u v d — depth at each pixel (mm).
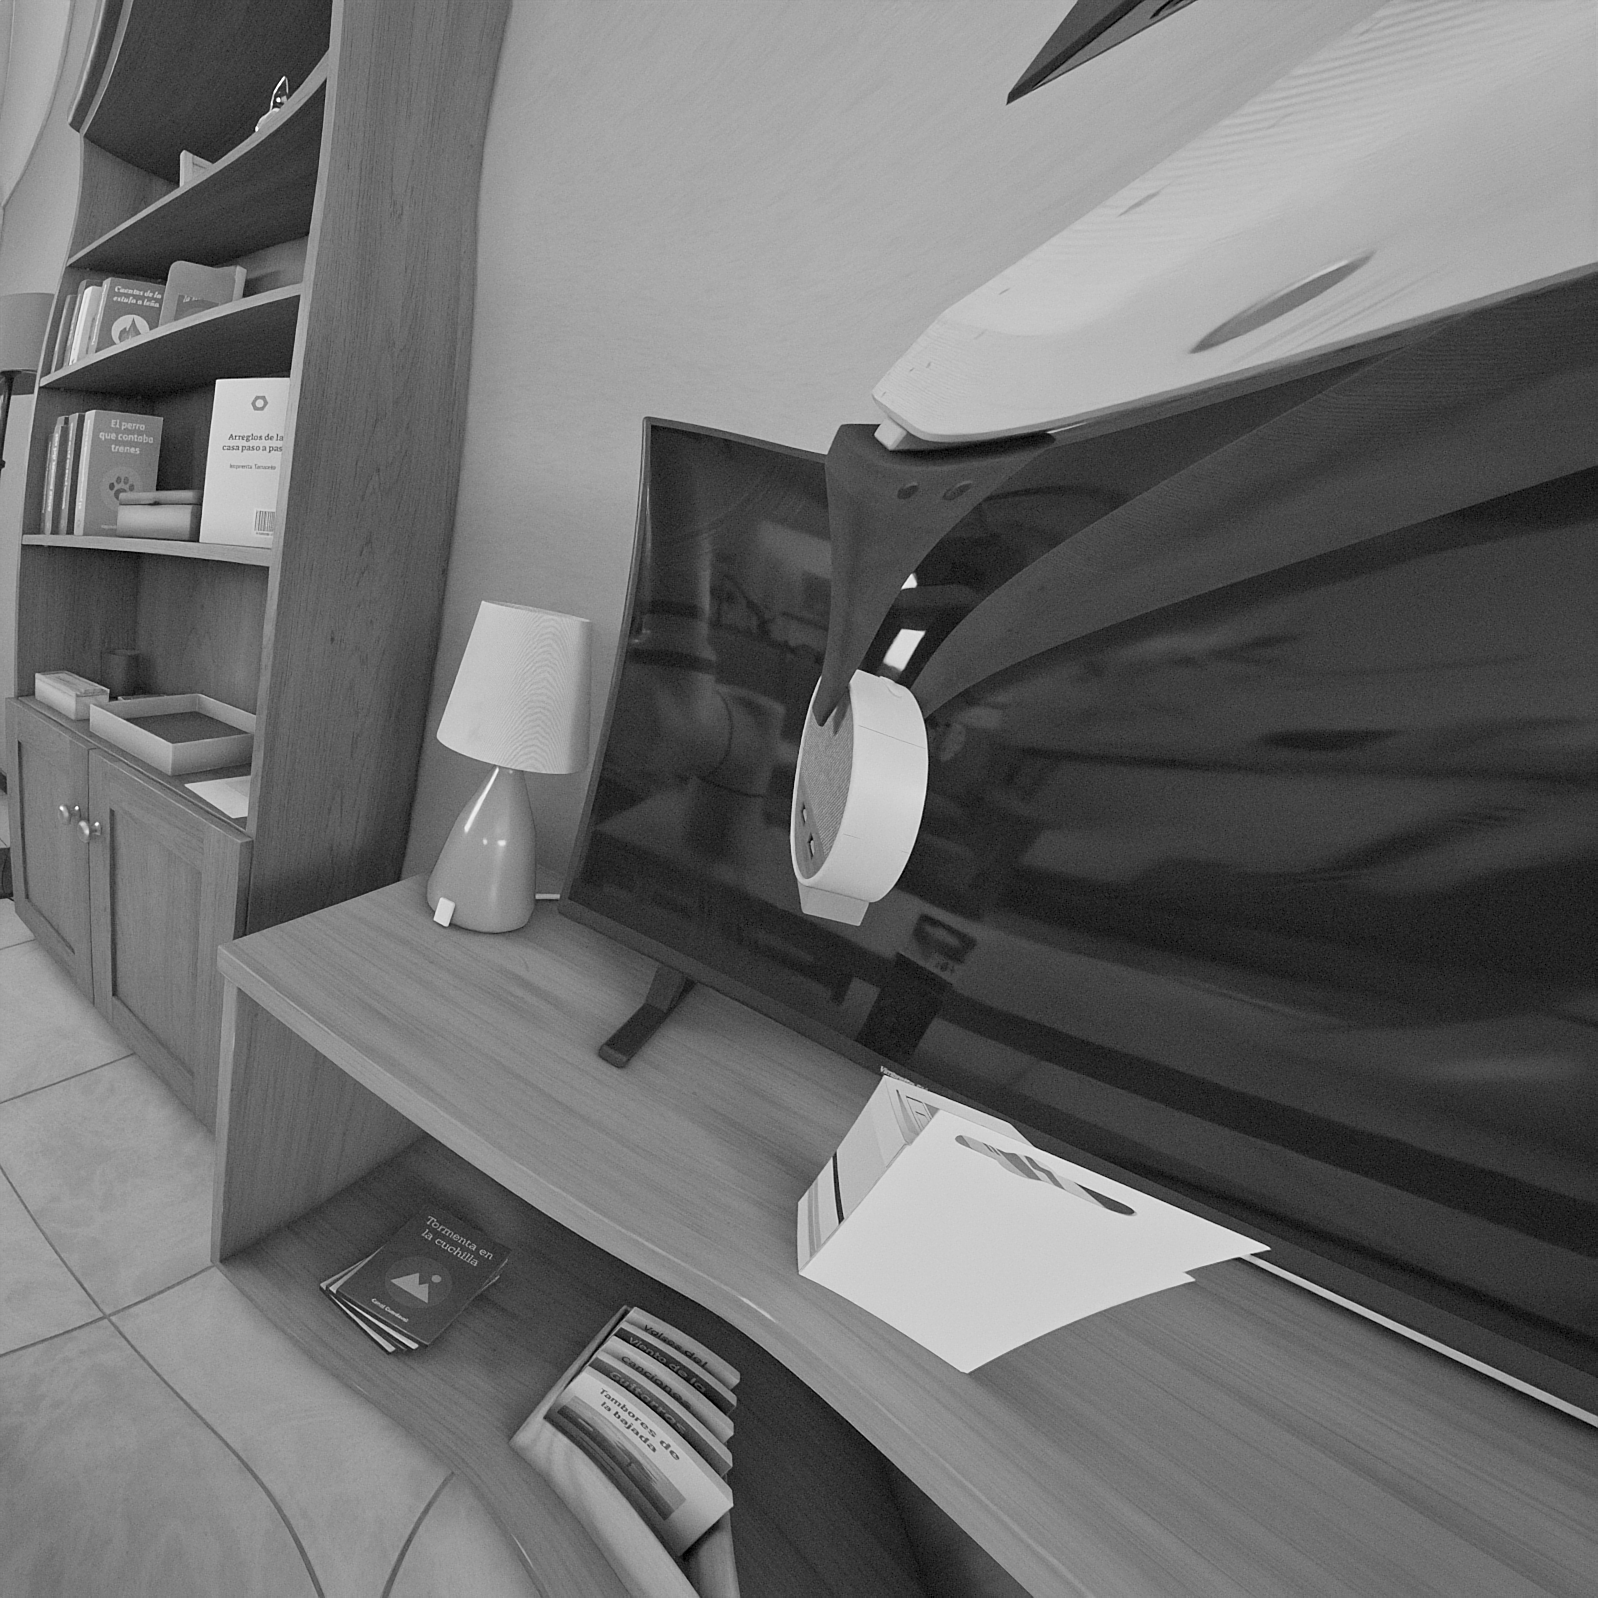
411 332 693
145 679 1450
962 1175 225
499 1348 649
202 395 1154
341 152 515
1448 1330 268
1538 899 236
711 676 451
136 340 840
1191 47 369
